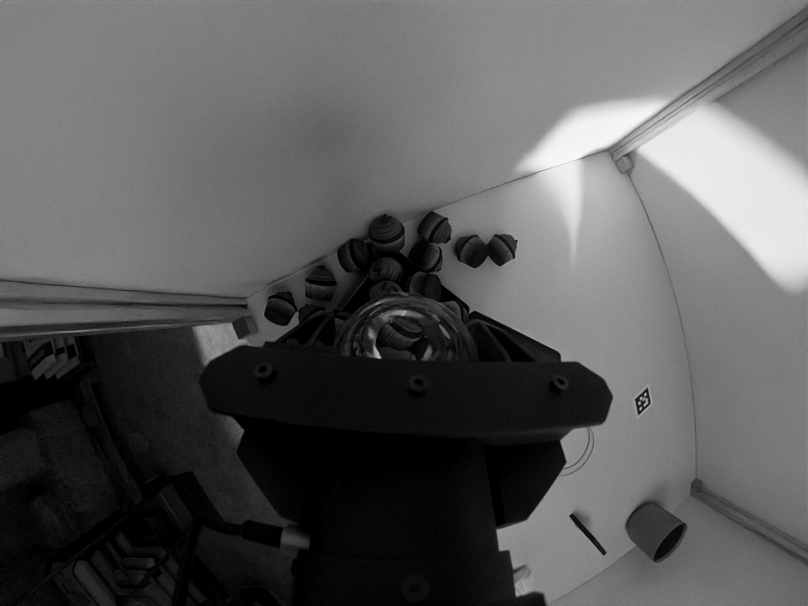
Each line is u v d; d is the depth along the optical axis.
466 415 0.057
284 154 0.194
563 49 0.170
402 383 0.063
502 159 0.422
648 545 0.457
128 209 0.138
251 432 0.077
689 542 0.461
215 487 1.245
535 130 0.343
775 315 0.309
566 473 0.575
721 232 0.404
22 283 0.100
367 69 0.145
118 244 0.160
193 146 0.132
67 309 0.141
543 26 0.138
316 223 0.364
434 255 0.508
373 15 0.104
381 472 0.059
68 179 0.082
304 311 0.495
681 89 0.294
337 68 0.134
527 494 0.067
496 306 0.573
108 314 0.190
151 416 1.229
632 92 0.282
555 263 0.586
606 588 0.508
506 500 0.066
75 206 0.099
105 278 0.182
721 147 0.321
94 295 0.177
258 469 0.067
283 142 0.180
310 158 0.217
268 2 0.073
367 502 0.054
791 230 0.237
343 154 0.235
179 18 0.058
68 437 0.895
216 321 0.434
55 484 0.709
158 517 1.115
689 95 0.312
